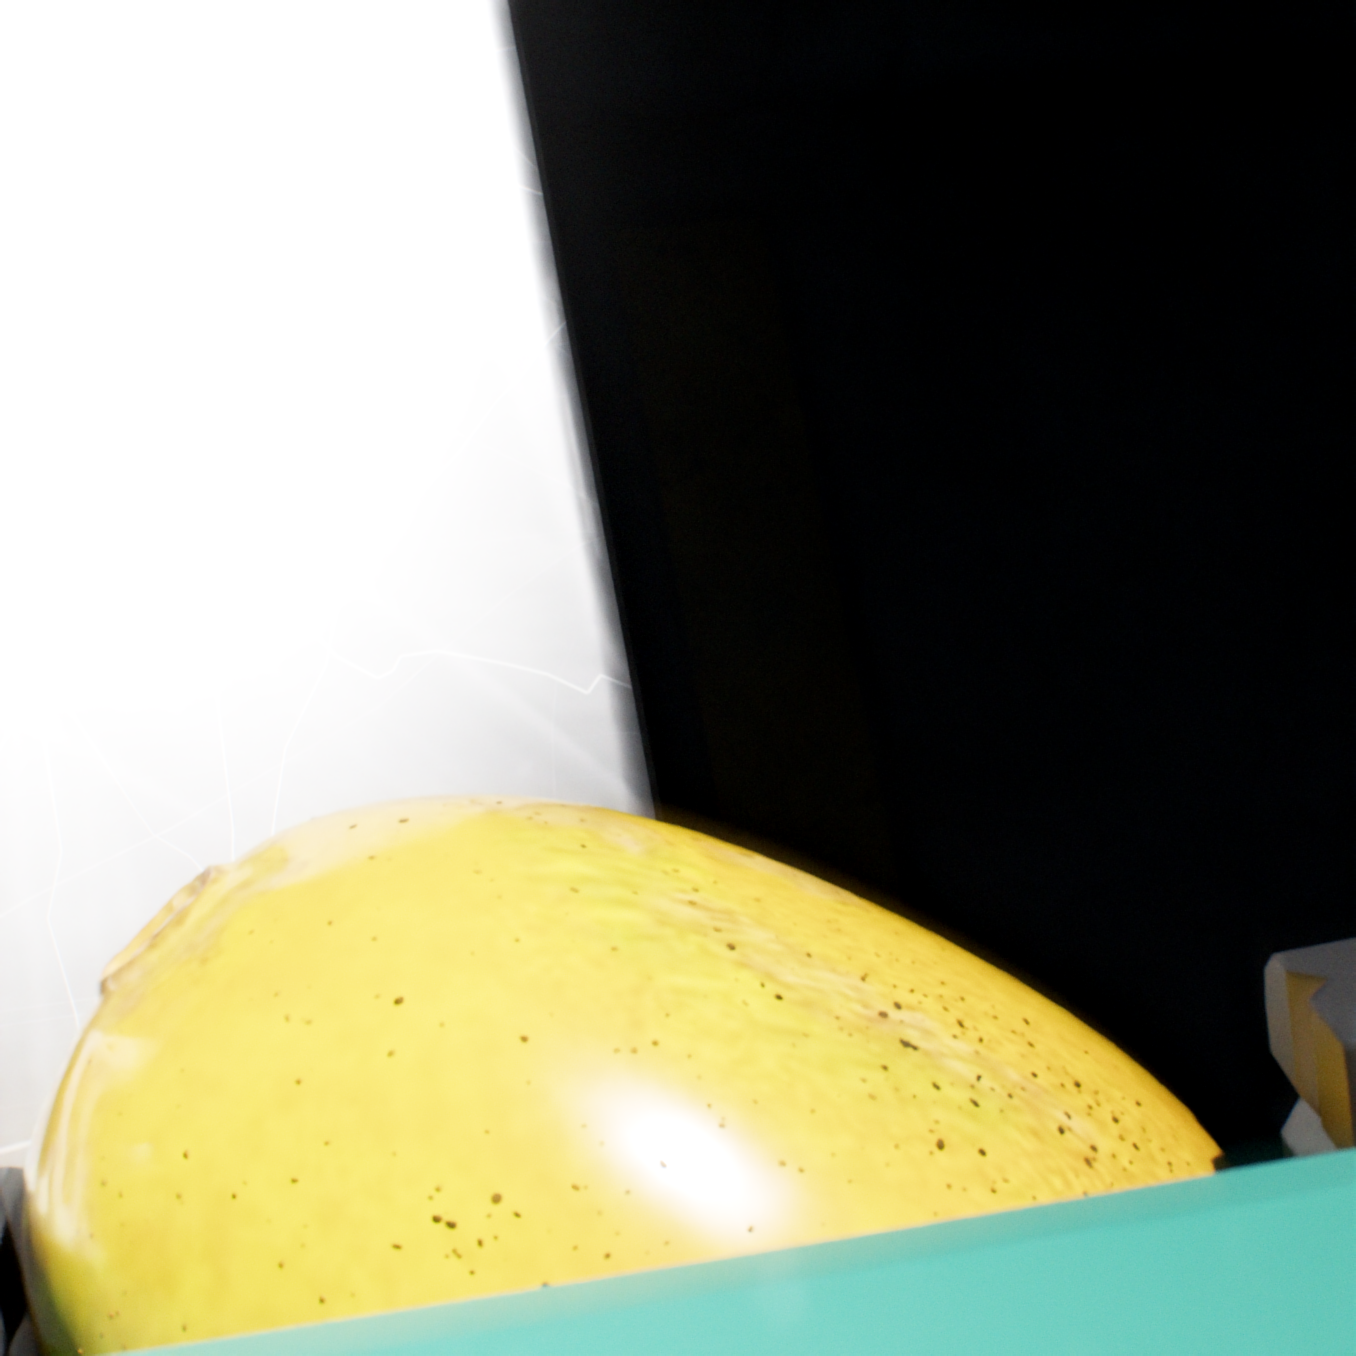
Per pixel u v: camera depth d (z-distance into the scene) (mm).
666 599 1255
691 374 1296
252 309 263
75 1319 123
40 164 265
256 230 266
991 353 1321
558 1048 120
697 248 1320
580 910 126
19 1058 235
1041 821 1241
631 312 1304
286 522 256
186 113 269
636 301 1306
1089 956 1222
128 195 265
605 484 1271
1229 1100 1207
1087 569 1288
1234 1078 1211
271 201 267
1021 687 1263
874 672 1256
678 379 1295
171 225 265
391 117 272
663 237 1320
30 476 254
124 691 248
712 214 1328
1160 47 1363
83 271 262
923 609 1270
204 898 131
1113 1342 78
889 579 1273
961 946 1216
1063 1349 78
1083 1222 86
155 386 259
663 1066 120
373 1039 120
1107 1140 129
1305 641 1289
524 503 259
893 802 1236
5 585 250
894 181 1347
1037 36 1332
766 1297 84
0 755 244
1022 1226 87
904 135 1357
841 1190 119
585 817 135
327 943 124
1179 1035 1215
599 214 1320
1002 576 1281
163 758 246
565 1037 120
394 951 123
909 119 1360
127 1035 126
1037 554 1287
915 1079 124
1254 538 1305
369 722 250
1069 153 1366
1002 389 1315
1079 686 1267
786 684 1249
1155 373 1329
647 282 1310
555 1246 115
